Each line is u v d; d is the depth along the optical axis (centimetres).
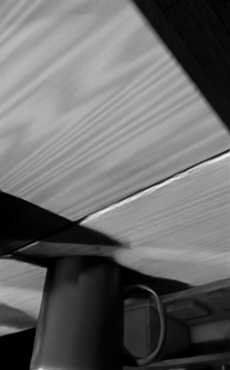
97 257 32.0
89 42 15.6
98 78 17.1
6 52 16.2
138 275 34.7
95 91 17.7
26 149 21.3
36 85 17.6
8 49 16.1
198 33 89.5
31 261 33.5
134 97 17.9
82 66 16.6
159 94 17.7
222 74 98.4
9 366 300.7
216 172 22.0
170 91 17.5
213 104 18.4
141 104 18.2
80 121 19.3
